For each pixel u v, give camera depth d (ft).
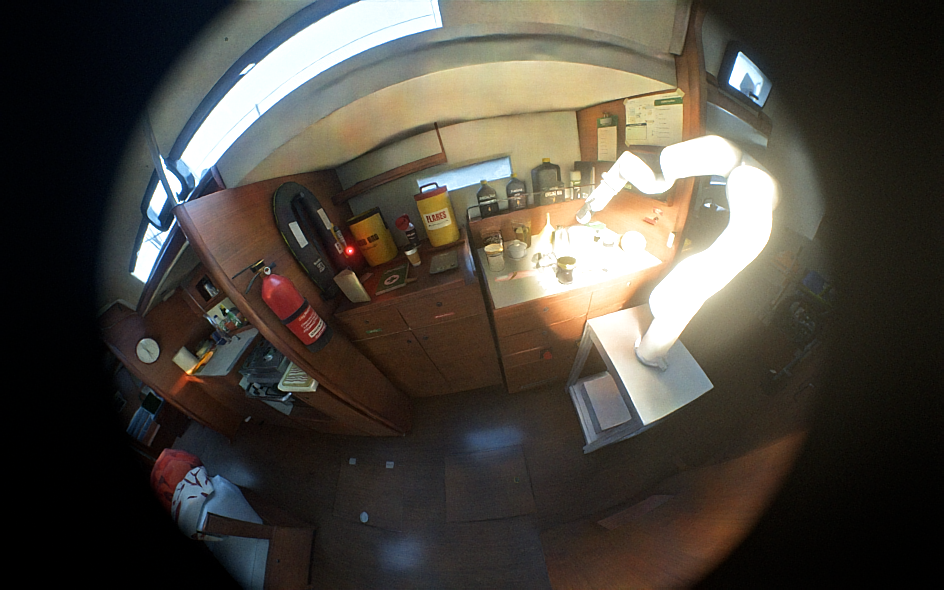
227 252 1.077
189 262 1.907
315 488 2.551
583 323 2.544
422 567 1.396
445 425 3.658
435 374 3.456
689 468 1.323
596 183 2.945
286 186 1.696
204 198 0.783
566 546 0.974
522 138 3.050
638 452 2.115
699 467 1.131
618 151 2.113
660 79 0.810
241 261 1.235
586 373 3.738
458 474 2.790
